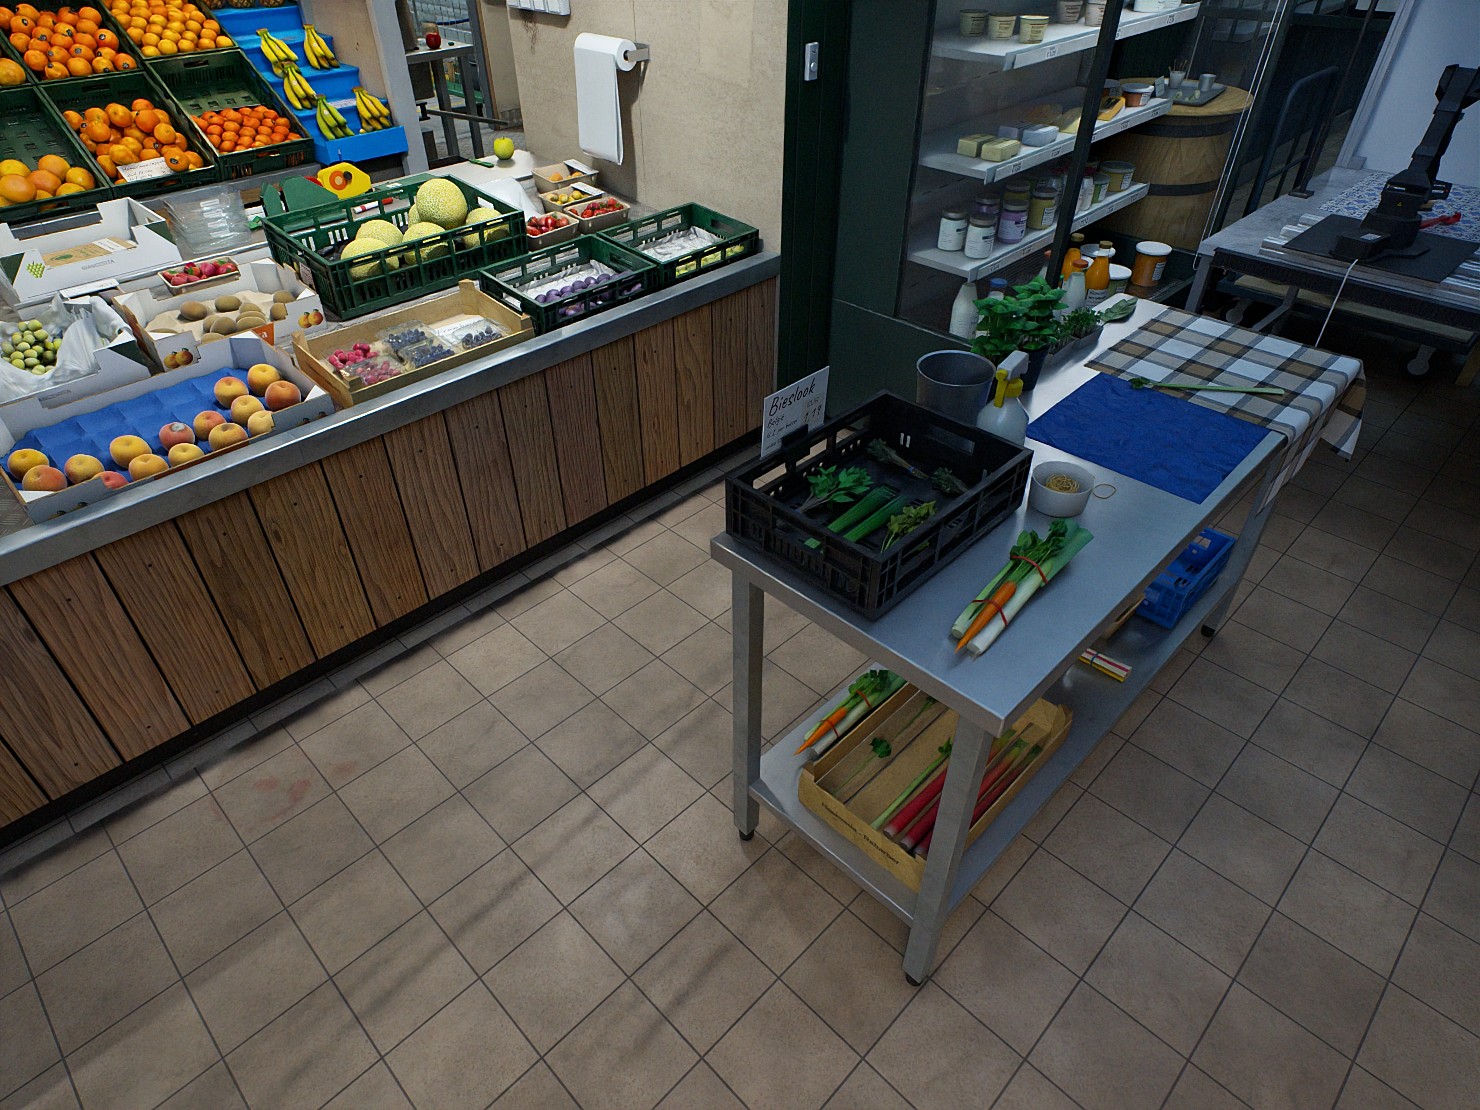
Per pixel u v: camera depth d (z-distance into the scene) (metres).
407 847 1.912
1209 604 2.187
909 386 2.933
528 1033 1.609
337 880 1.853
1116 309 2.101
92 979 1.699
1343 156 3.199
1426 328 3.348
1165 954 1.708
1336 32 3.639
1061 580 1.342
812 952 1.719
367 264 2.369
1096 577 1.346
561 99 3.166
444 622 2.467
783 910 1.787
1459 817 1.939
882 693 1.930
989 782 1.758
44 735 1.826
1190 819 1.942
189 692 2.010
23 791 1.846
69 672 1.805
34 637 1.730
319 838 1.932
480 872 1.863
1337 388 1.805
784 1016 1.626
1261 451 1.616
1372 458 3.055
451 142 4.925
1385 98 3.075
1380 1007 1.628
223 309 2.343
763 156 2.623
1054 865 1.858
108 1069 1.573
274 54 3.938
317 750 2.122
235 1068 1.571
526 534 2.529
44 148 3.516
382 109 3.929
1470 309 2.250
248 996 1.668
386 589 2.268
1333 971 1.680
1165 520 1.457
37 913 1.806
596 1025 1.618
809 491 1.514
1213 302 3.988
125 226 2.622
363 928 1.770
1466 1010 1.622
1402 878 1.827
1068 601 1.305
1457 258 2.387
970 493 1.323
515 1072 1.558
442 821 1.962
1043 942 1.729
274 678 2.151
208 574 1.921
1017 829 1.696
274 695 2.239
